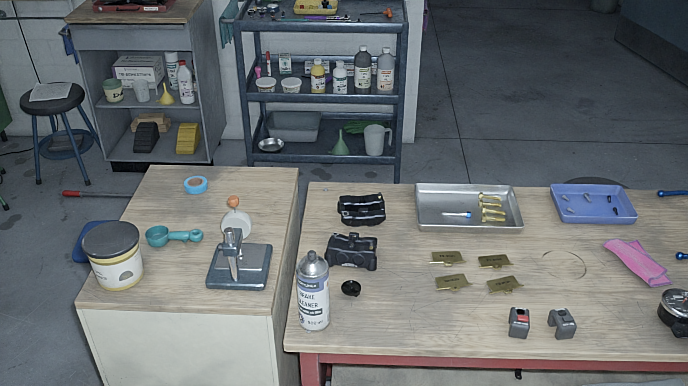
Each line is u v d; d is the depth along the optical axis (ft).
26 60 10.810
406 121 11.198
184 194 5.193
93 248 4.067
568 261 4.773
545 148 11.283
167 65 9.984
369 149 10.177
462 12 17.557
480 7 17.935
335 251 4.650
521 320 4.066
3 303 8.017
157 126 10.756
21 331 7.615
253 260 4.390
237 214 4.180
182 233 4.620
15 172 10.653
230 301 4.153
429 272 4.677
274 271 4.401
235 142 11.478
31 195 10.073
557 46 15.434
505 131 11.808
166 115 11.307
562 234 5.050
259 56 10.382
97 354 4.458
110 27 8.791
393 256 4.831
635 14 14.809
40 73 10.949
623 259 4.714
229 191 5.228
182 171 5.488
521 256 4.825
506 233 5.036
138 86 10.270
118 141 10.789
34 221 9.490
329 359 4.287
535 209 5.337
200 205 5.062
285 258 4.774
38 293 8.177
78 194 9.975
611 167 10.747
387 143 10.338
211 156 10.321
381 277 4.633
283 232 4.768
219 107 10.789
